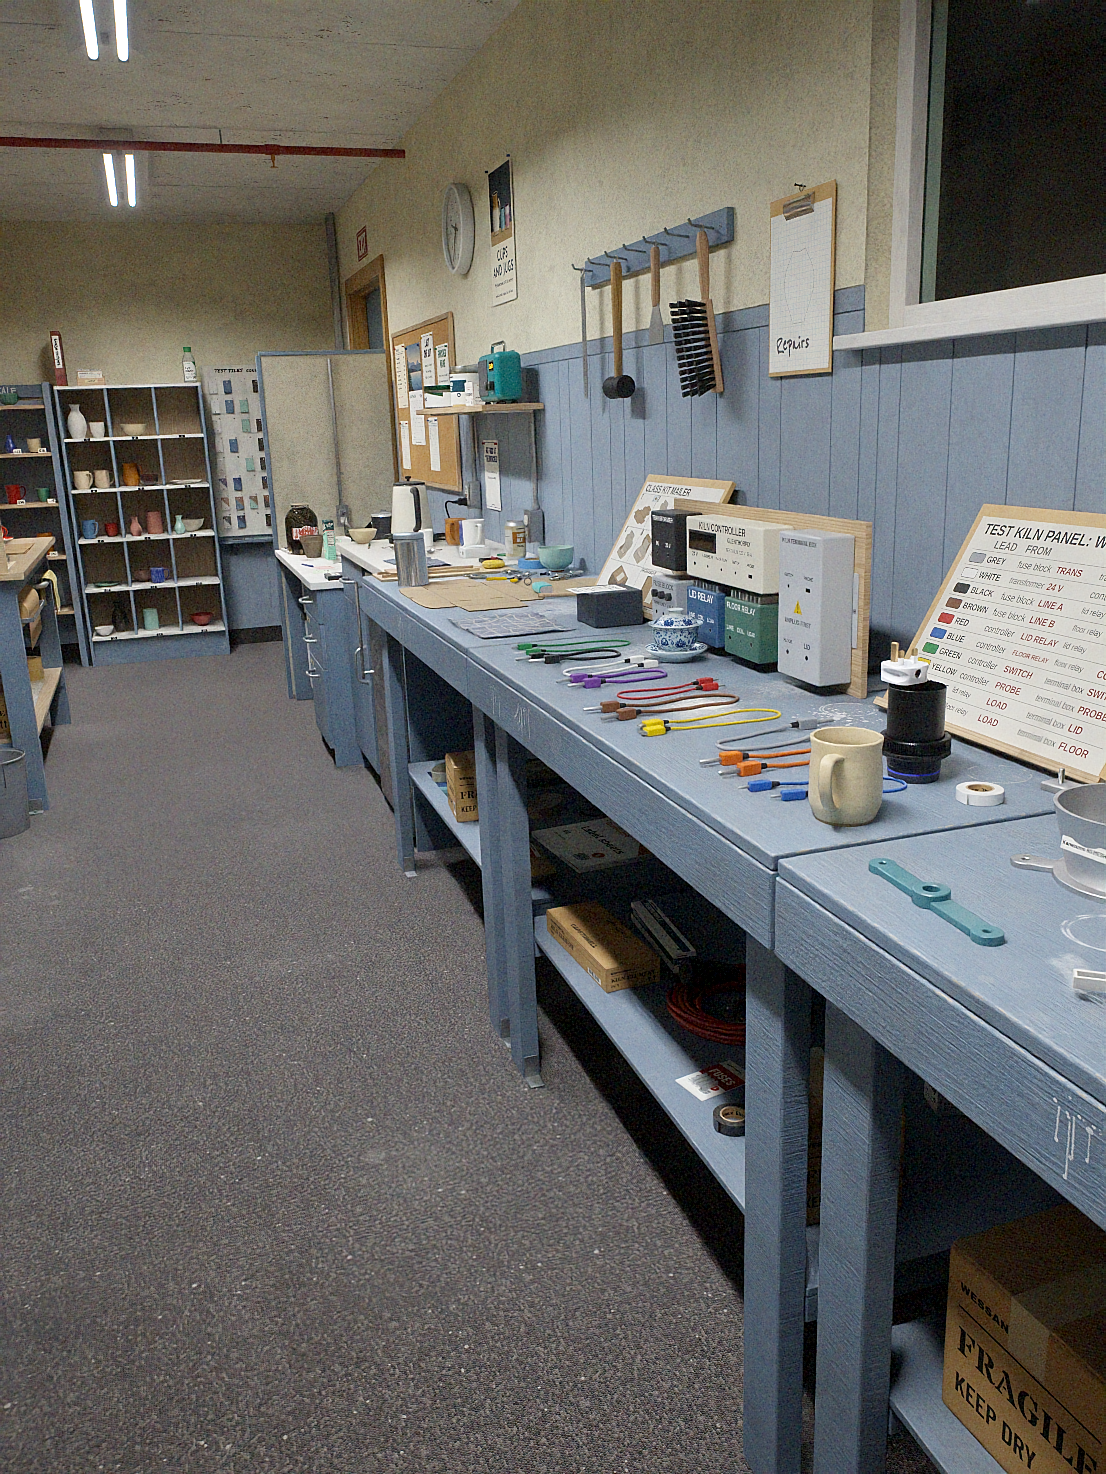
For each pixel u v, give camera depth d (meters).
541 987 2.882
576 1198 2.102
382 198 5.540
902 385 1.925
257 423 7.272
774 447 2.342
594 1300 1.858
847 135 1.988
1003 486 1.725
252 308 7.135
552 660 2.176
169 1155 2.270
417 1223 2.052
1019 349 1.660
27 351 6.812
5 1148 2.312
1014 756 1.475
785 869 1.185
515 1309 1.846
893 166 1.960
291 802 4.365
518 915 2.393
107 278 6.852
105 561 7.202
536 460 3.752
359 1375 1.729
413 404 5.347
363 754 4.755
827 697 1.852
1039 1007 0.888
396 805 3.624
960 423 1.799
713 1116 1.742
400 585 3.259
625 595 2.519
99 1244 2.029
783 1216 1.381
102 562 7.198
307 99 4.385
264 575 7.531
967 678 1.617
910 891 1.091
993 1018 0.895
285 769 4.786
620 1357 1.744
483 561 3.694
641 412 2.948
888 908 1.071
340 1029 2.718
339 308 6.877
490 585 3.204
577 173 3.169
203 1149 2.285
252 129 4.798
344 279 6.767
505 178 3.743
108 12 3.257
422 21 3.569
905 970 0.999
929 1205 1.560
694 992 2.108
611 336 3.077
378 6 3.431
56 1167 2.246
